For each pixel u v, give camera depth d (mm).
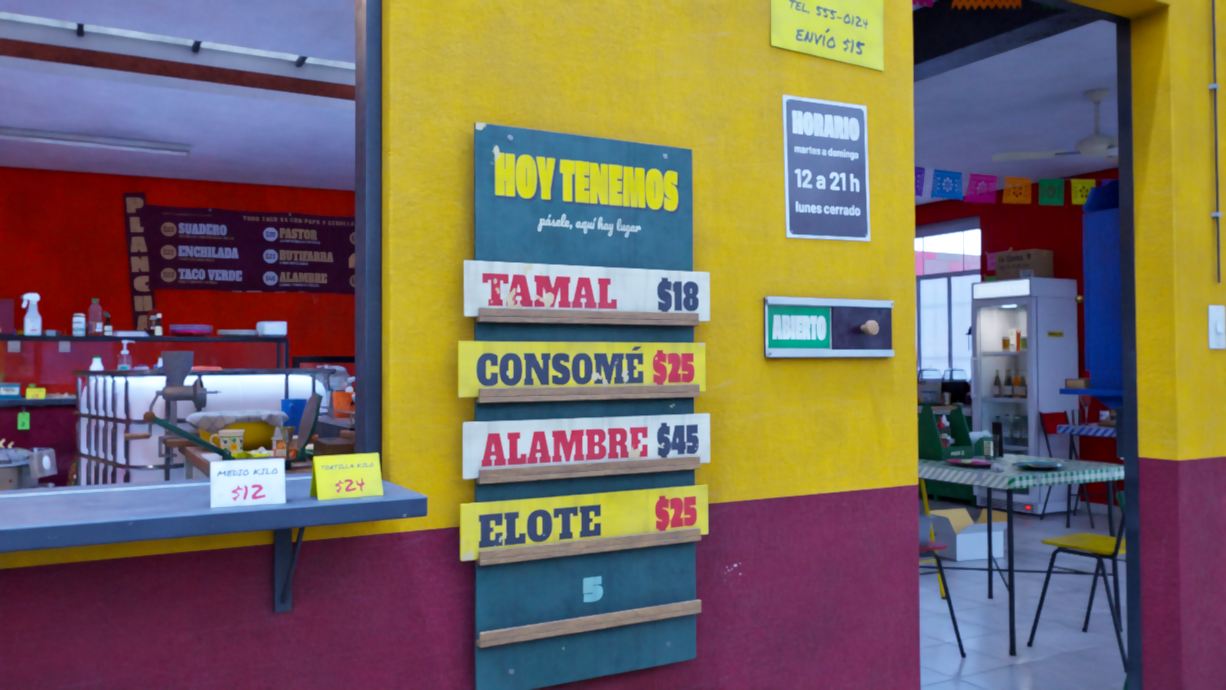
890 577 2011
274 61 5486
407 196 1524
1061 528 6965
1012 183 6852
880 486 2003
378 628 1485
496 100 1602
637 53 1738
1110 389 2848
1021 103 5613
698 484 1781
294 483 1476
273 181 7880
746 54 1859
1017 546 6299
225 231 7866
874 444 1998
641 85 1741
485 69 1594
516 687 1558
